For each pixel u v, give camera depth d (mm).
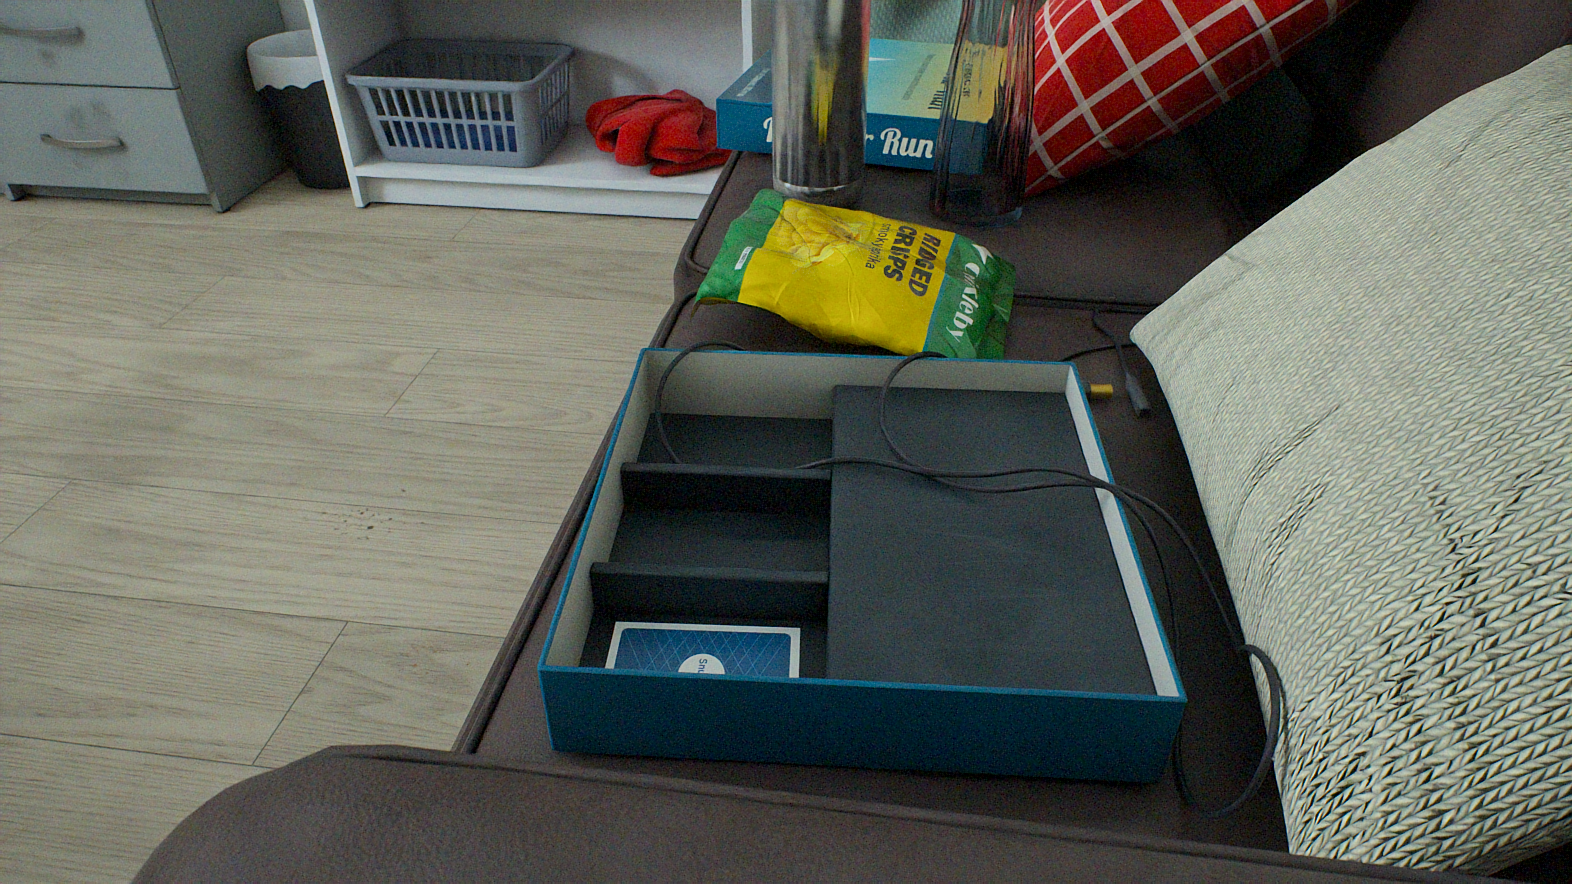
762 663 478
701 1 2041
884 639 456
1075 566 495
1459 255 430
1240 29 853
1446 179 469
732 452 614
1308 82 1105
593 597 502
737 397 637
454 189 2055
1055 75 931
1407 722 356
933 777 442
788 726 427
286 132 2100
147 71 1894
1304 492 418
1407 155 508
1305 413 444
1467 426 377
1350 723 368
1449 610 353
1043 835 249
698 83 2134
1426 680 354
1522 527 347
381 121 2116
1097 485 511
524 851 232
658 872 228
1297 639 394
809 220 767
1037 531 516
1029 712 413
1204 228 901
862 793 431
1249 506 450
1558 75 520
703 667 476
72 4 1842
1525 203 425
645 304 1742
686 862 230
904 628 462
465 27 2139
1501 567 347
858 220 793
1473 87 748
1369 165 533
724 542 548
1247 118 1297
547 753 453
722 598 496
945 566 495
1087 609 472
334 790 247
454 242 1948
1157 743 419
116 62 1893
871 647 452
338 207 2088
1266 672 405
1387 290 447
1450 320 411
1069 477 552
